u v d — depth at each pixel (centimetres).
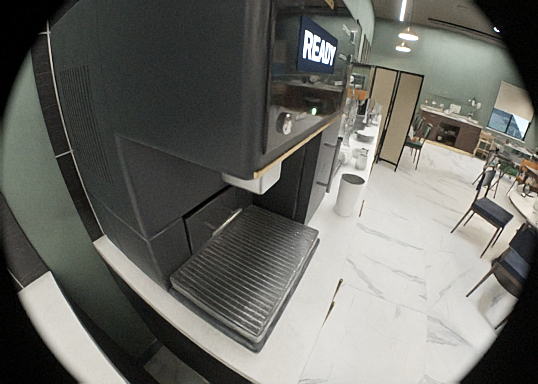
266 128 15.1
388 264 168.4
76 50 22.9
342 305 135.7
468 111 475.1
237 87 13.4
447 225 217.7
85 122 29.4
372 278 155.9
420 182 312.6
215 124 15.6
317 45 18.4
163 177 34.4
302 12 14.0
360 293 144.1
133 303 67.6
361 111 269.6
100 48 19.5
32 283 39.3
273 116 15.3
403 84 286.6
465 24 331.2
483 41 375.7
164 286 42.4
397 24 477.6
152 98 18.1
